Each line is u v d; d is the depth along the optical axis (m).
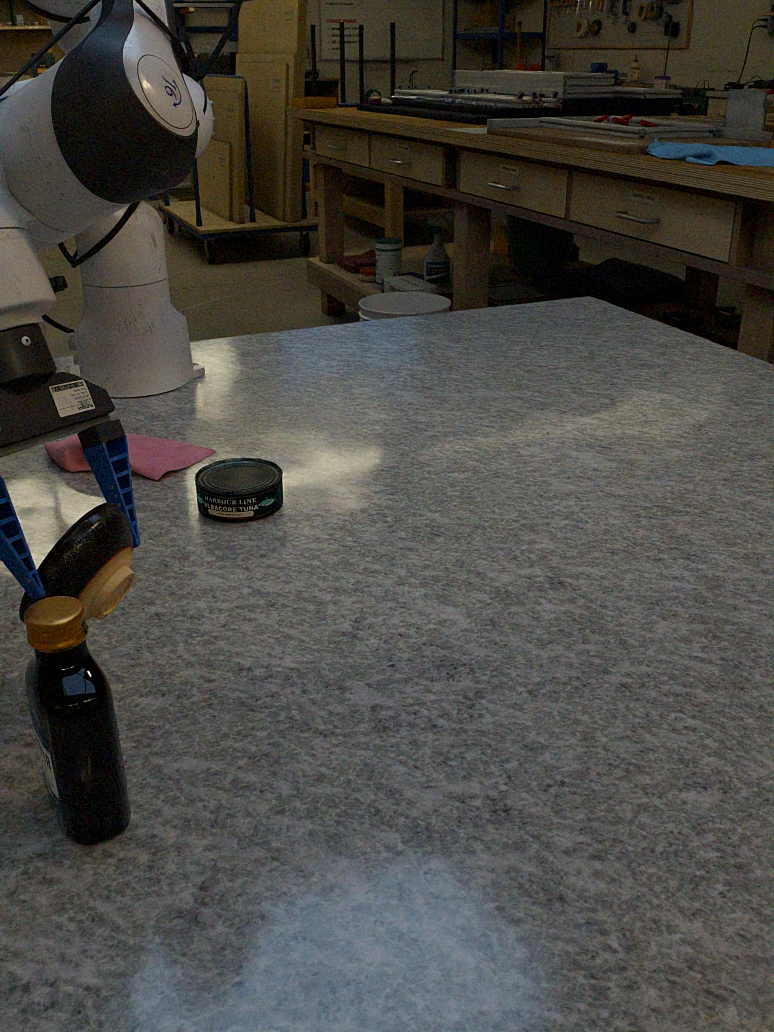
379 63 8.892
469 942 0.487
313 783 0.595
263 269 5.457
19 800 0.581
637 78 7.263
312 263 4.437
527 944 0.485
